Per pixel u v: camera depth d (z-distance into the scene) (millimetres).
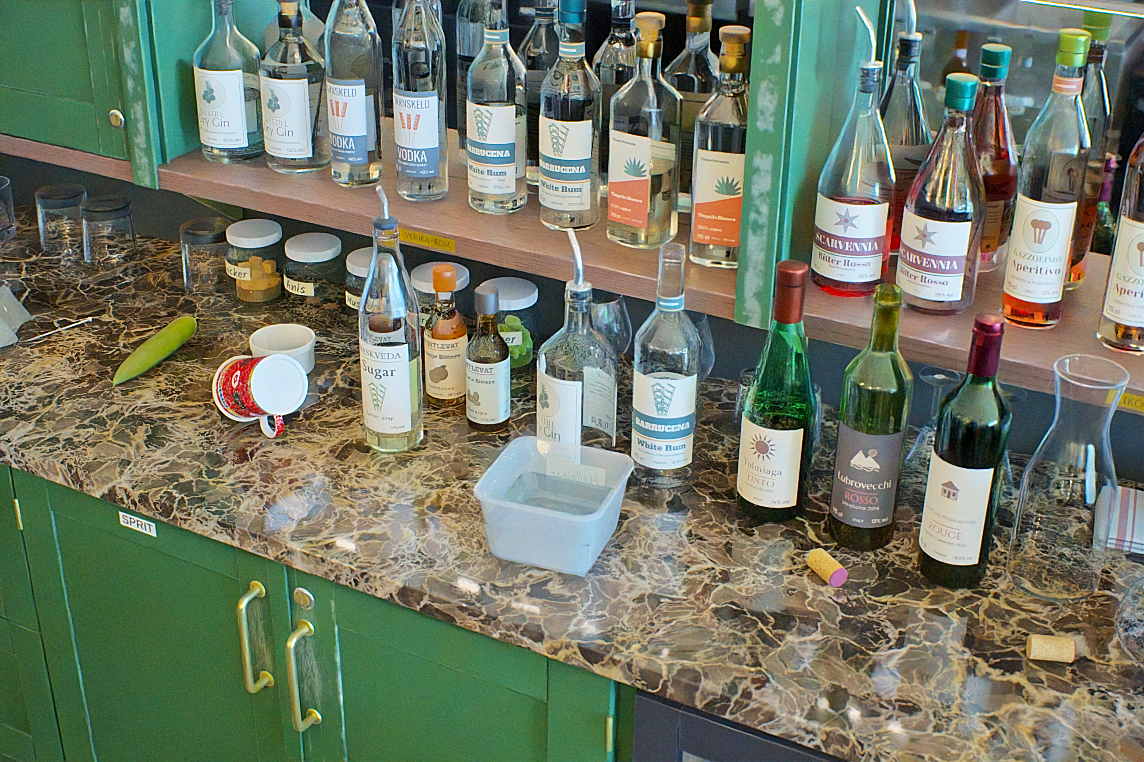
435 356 1911
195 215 2392
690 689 1467
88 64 2113
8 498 1923
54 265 2344
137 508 1769
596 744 1588
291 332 2061
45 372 2022
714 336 2020
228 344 2105
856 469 1622
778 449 1671
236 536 1702
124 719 2006
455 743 1702
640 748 1568
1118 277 1611
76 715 2052
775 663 1491
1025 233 1645
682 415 1734
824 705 1435
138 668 1942
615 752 1603
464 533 1690
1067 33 1560
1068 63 1566
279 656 1776
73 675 2015
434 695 1686
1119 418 1792
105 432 1880
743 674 1475
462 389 1940
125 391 1977
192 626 1850
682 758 1551
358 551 1655
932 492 1577
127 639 1928
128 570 1867
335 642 1725
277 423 1839
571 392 1732
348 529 1694
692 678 1469
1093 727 1409
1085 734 1400
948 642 1524
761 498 1704
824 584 1612
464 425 1910
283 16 2031
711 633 1533
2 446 1850
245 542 1699
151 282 2290
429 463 1825
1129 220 1580
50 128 2196
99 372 2024
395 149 2009
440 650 1645
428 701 1695
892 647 1516
